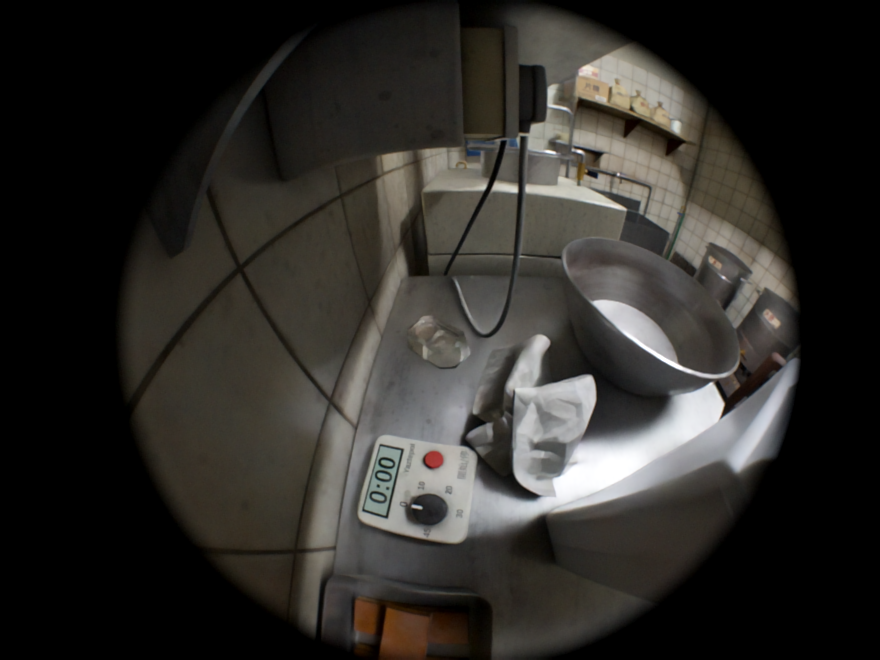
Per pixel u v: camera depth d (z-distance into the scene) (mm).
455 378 294
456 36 53
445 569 135
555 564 129
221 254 77
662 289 334
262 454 101
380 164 289
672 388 175
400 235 438
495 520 171
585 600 92
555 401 177
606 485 179
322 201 170
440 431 244
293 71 54
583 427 175
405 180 442
